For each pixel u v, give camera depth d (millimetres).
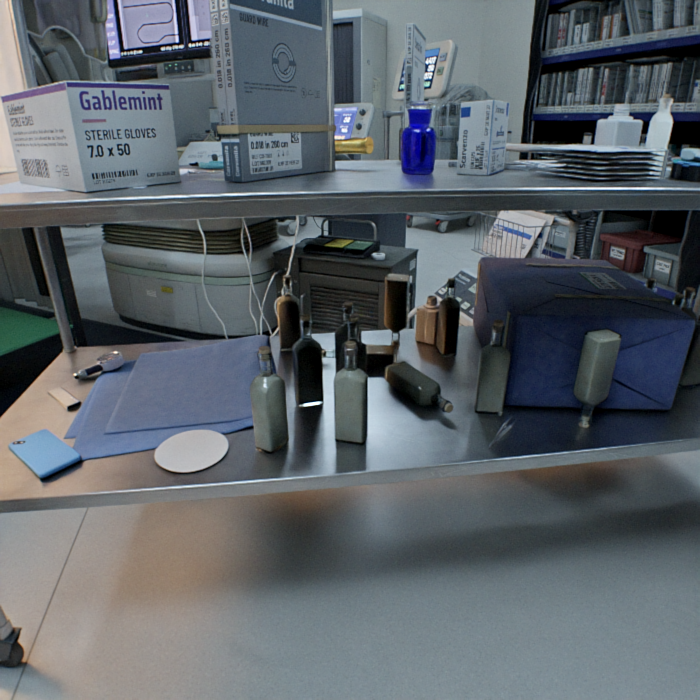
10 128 756
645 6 2435
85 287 3226
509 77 4483
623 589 1084
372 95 5066
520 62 4312
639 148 764
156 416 959
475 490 1401
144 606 1055
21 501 750
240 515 1315
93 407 993
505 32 4428
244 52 668
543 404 977
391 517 1307
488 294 1169
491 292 1133
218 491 790
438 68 1659
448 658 948
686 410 973
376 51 4971
